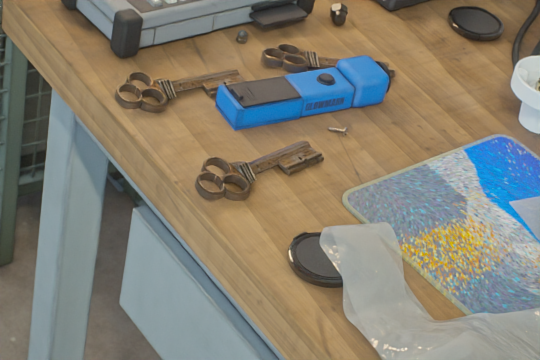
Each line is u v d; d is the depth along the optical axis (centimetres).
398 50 131.1
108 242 229.9
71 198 136.9
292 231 105.5
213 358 115.4
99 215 141.1
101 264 225.1
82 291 147.2
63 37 122.1
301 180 111.1
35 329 152.1
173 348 121.4
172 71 120.8
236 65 123.5
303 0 131.5
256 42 127.5
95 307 216.5
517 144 120.9
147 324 124.7
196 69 121.8
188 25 124.0
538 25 140.4
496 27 136.8
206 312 114.4
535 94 119.3
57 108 132.6
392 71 125.9
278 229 105.4
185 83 117.9
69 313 148.3
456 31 135.6
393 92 124.7
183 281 116.6
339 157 114.7
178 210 108.3
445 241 107.6
